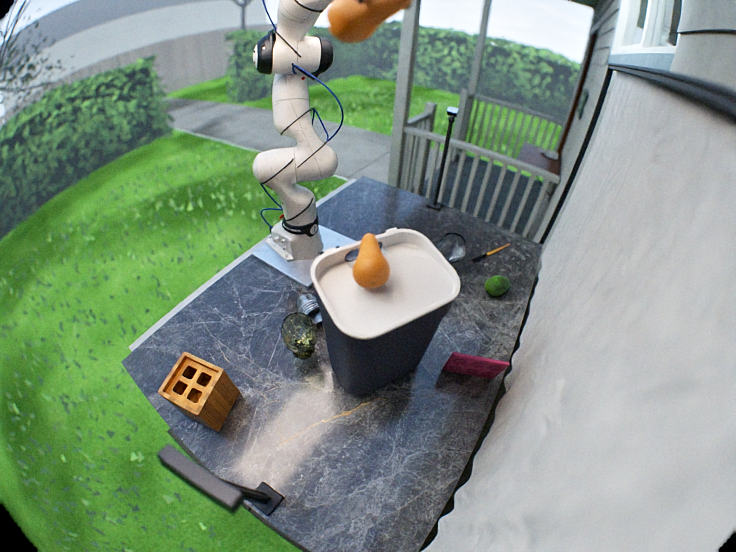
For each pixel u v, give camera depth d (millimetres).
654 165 327
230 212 2770
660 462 116
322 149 852
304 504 531
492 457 523
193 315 870
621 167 487
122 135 3693
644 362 213
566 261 714
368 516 523
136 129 3894
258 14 11018
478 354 848
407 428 683
